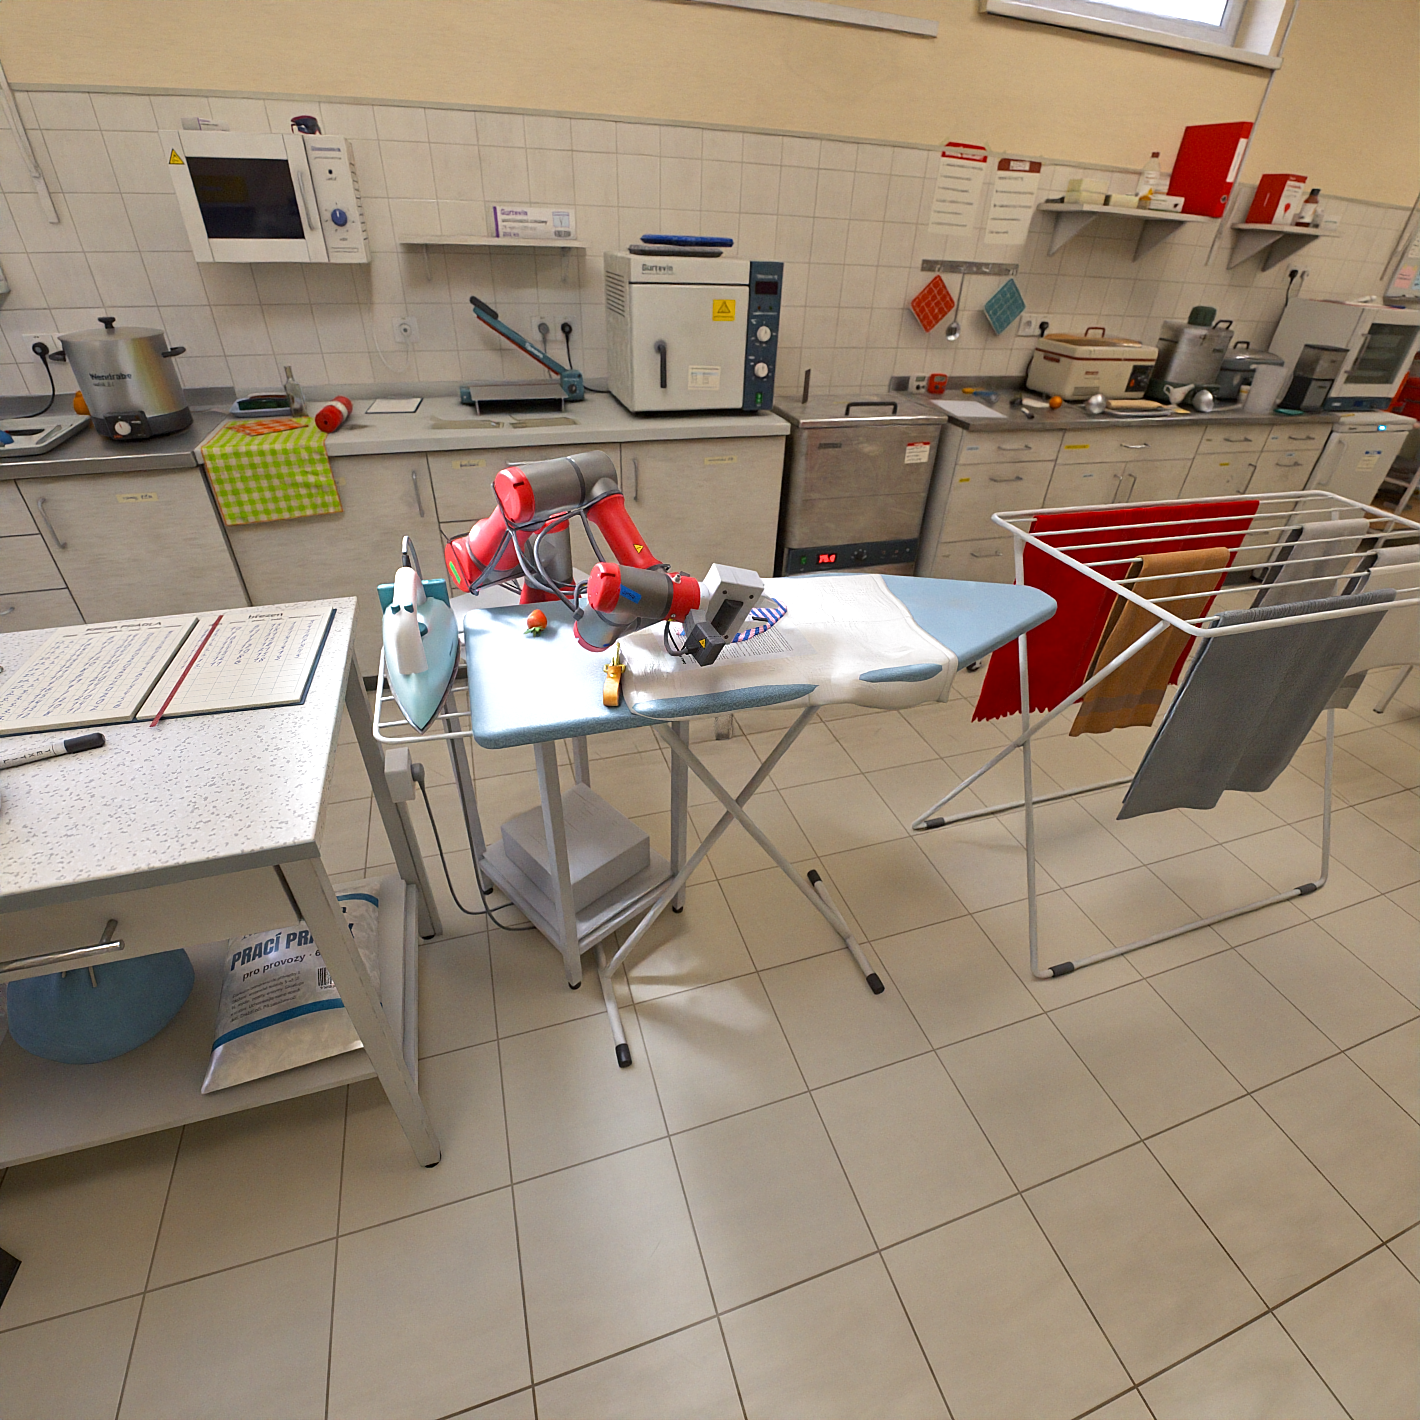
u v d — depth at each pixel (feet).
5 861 2.397
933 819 6.911
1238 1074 4.941
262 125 6.637
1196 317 10.036
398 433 6.958
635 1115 4.585
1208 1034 5.194
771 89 7.753
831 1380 3.525
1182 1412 3.440
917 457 8.953
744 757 7.717
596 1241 3.994
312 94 6.618
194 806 2.664
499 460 7.266
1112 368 9.953
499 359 8.440
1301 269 11.167
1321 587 5.691
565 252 8.018
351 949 3.103
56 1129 3.665
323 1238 3.933
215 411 7.509
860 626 3.944
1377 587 4.598
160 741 2.976
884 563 9.720
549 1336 3.627
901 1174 4.349
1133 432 9.582
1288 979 5.611
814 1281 3.876
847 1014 5.243
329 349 7.842
